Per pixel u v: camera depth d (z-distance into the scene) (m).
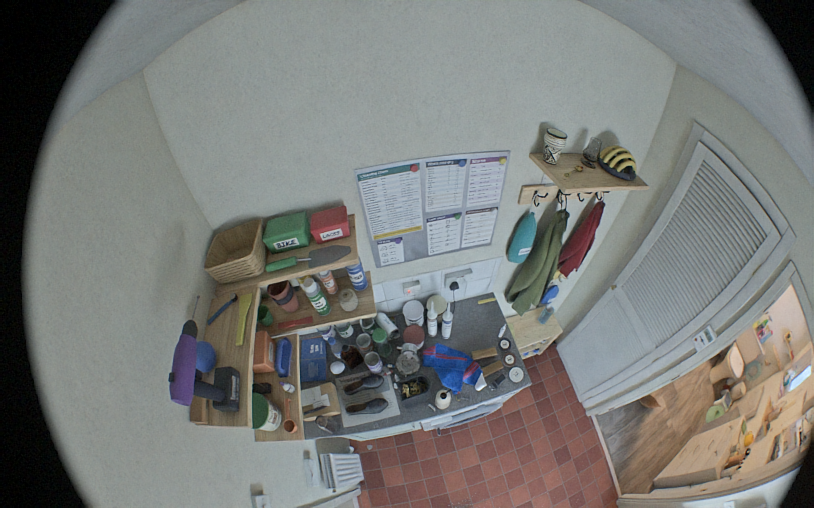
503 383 1.226
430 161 0.800
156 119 0.334
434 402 1.176
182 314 0.494
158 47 0.159
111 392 0.164
